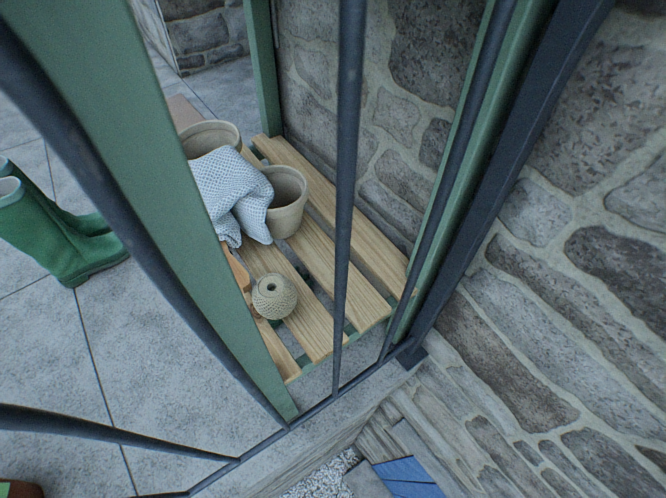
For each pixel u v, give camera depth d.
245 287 0.523
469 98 0.216
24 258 0.970
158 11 1.369
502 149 0.327
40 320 0.849
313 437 0.710
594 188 0.301
